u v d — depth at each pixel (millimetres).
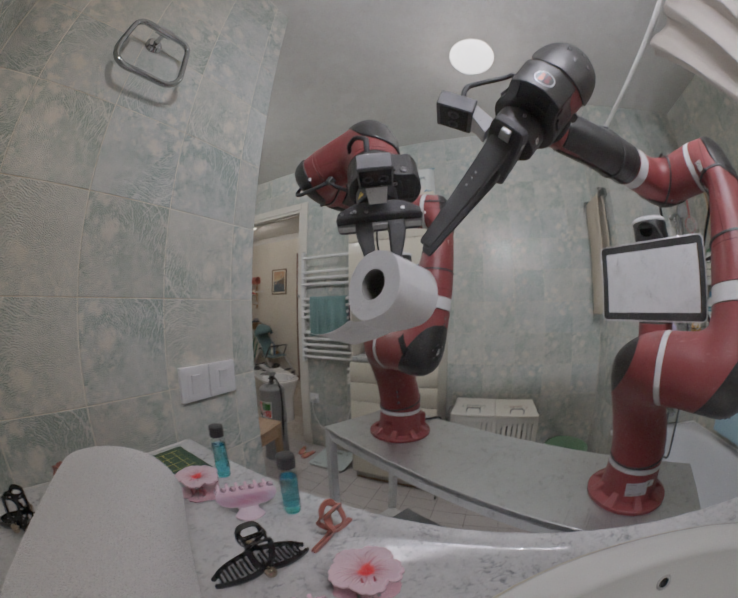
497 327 1775
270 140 1844
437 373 1579
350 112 1585
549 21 672
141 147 431
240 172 722
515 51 925
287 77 1199
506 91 235
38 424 235
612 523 317
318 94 1381
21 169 194
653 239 381
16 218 207
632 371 354
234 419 700
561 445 1513
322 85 1301
